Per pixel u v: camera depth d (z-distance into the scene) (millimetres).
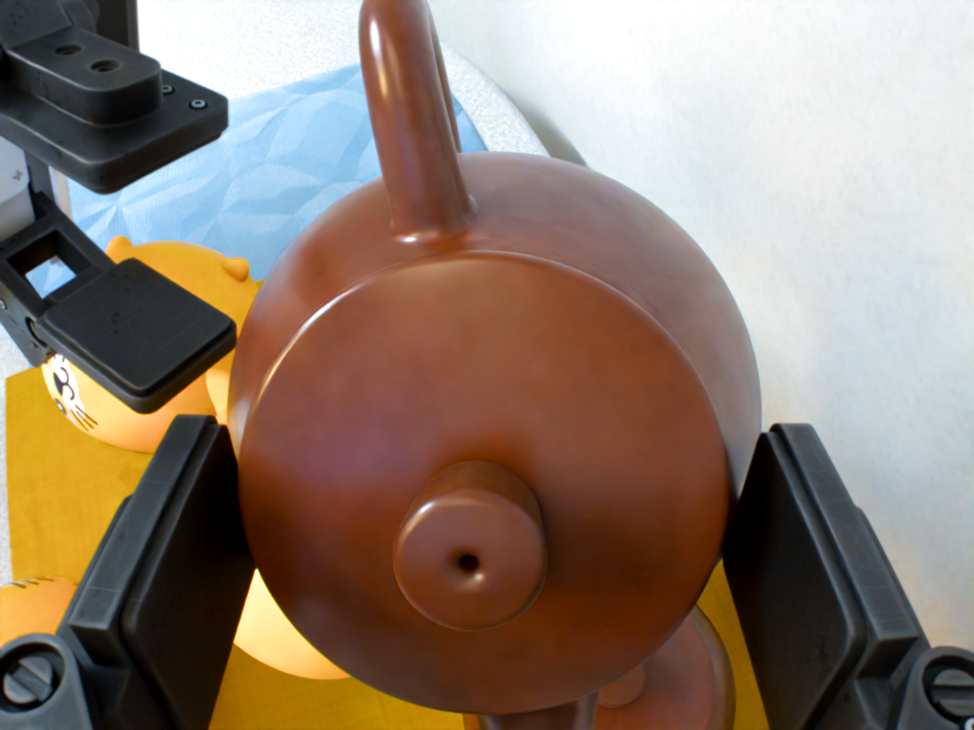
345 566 96
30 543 309
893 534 282
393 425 91
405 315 90
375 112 92
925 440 245
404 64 89
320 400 92
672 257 109
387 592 96
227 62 499
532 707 100
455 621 79
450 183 96
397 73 89
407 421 91
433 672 99
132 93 110
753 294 333
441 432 91
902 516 272
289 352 92
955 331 214
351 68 481
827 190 254
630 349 89
